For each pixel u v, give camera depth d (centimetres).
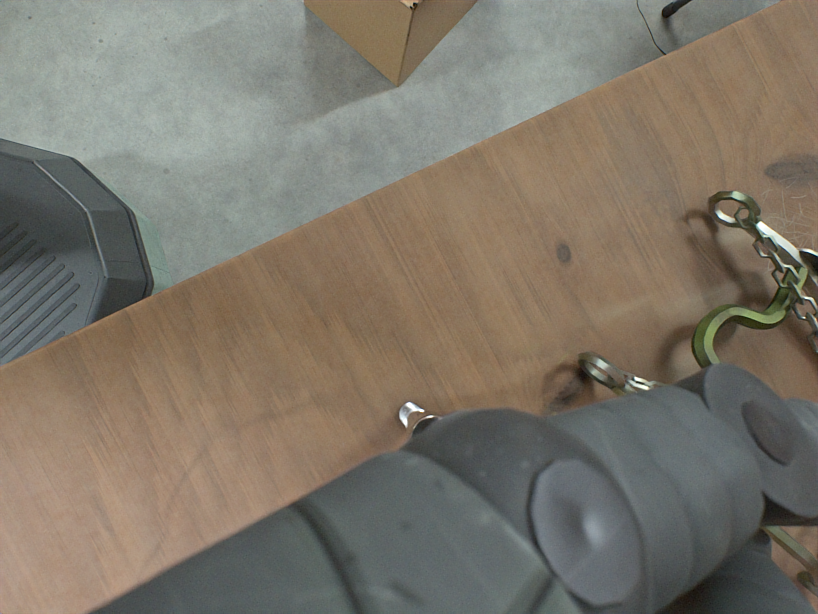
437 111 118.7
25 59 104.0
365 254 24.3
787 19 29.7
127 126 106.4
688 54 28.4
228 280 23.1
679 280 27.1
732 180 28.2
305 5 114.1
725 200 28.0
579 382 25.6
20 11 104.6
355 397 23.6
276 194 110.6
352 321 23.9
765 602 5.5
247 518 22.4
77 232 79.1
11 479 20.9
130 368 22.0
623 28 129.3
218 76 110.5
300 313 23.5
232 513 22.3
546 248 25.9
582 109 26.9
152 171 106.5
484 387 24.7
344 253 24.1
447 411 24.3
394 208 24.7
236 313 23.0
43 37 104.9
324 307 23.7
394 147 116.1
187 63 109.6
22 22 104.5
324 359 23.5
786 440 5.9
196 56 110.0
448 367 24.5
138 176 106.0
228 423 22.6
